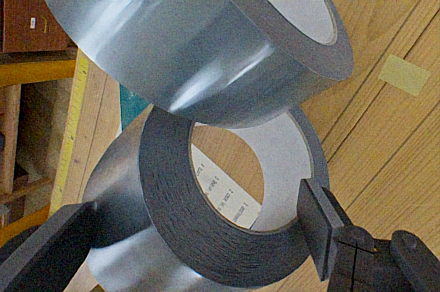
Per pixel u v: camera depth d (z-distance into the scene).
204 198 0.086
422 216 0.163
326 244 0.085
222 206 0.228
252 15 0.057
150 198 0.075
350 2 0.148
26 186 2.122
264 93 0.076
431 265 0.074
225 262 0.081
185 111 0.077
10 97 1.691
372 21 0.146
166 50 0.061
